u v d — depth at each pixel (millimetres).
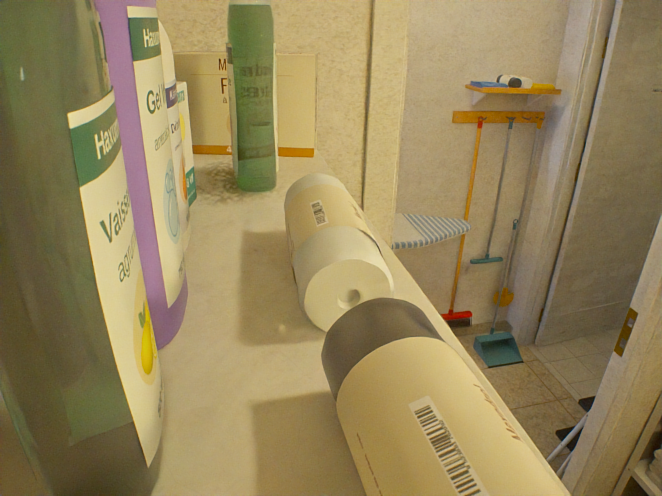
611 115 2301
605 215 2595
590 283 2811
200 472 189
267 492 182
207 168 572
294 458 197
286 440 206
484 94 2232
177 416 216
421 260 2705
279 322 287
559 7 2224
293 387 237
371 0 752
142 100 207
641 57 2208
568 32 2265
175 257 260
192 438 205
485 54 2254
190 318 288
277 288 323
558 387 2590
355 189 895
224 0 706
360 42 778
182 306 276
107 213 133
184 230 357
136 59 199
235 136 468
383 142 854
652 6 2098
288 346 266
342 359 195
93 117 122
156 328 249
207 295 313
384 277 260
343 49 777
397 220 2397
